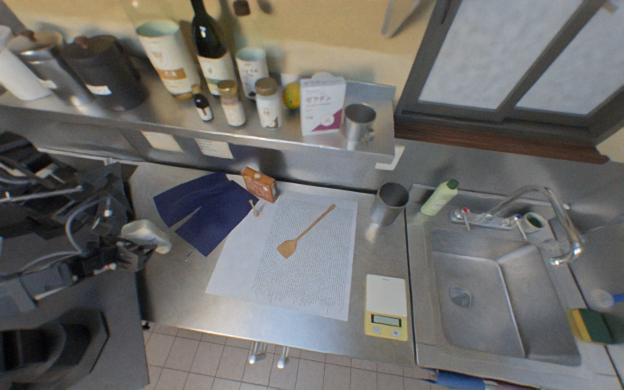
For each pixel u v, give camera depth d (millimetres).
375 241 890
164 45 490
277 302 761
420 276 825
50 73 507
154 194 967
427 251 874
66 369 599
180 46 513
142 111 572
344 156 546
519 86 614
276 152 895
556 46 531
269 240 876
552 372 685
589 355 714
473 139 709
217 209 937
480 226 928
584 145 713
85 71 482
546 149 698
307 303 763
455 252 1085
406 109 718
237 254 842
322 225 918
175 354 1325
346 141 542
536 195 885
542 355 824
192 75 567
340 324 733
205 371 1288
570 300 800
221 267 815
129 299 716
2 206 966
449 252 1091
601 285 760
